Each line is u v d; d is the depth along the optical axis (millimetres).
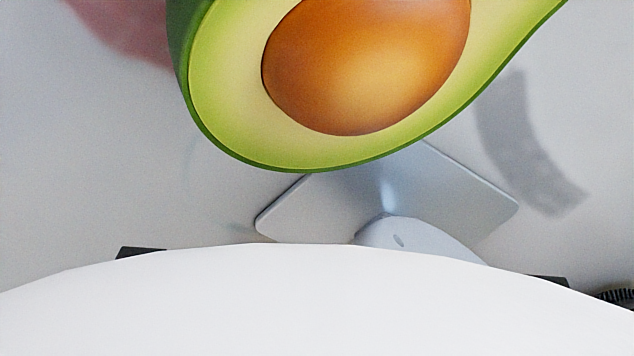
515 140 362
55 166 318
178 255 63
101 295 57
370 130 247
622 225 415
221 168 336
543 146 368
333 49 231
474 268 63
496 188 376
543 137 365
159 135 319
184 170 333
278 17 236
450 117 274
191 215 349
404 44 231
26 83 293
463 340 52
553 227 405
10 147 308
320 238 370
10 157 311
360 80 233
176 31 238
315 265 60
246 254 62
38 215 331
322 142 269
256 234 364
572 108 357
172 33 241
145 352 50
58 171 320
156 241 354
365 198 360
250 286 56
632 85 356
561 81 346
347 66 231
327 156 273
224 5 230
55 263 350
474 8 249
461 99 270
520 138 362
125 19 285
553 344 53
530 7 253
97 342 52
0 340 55
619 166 387
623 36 338
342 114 239
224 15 232
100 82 299
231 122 256
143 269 61
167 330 52
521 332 54
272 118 258
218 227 357
